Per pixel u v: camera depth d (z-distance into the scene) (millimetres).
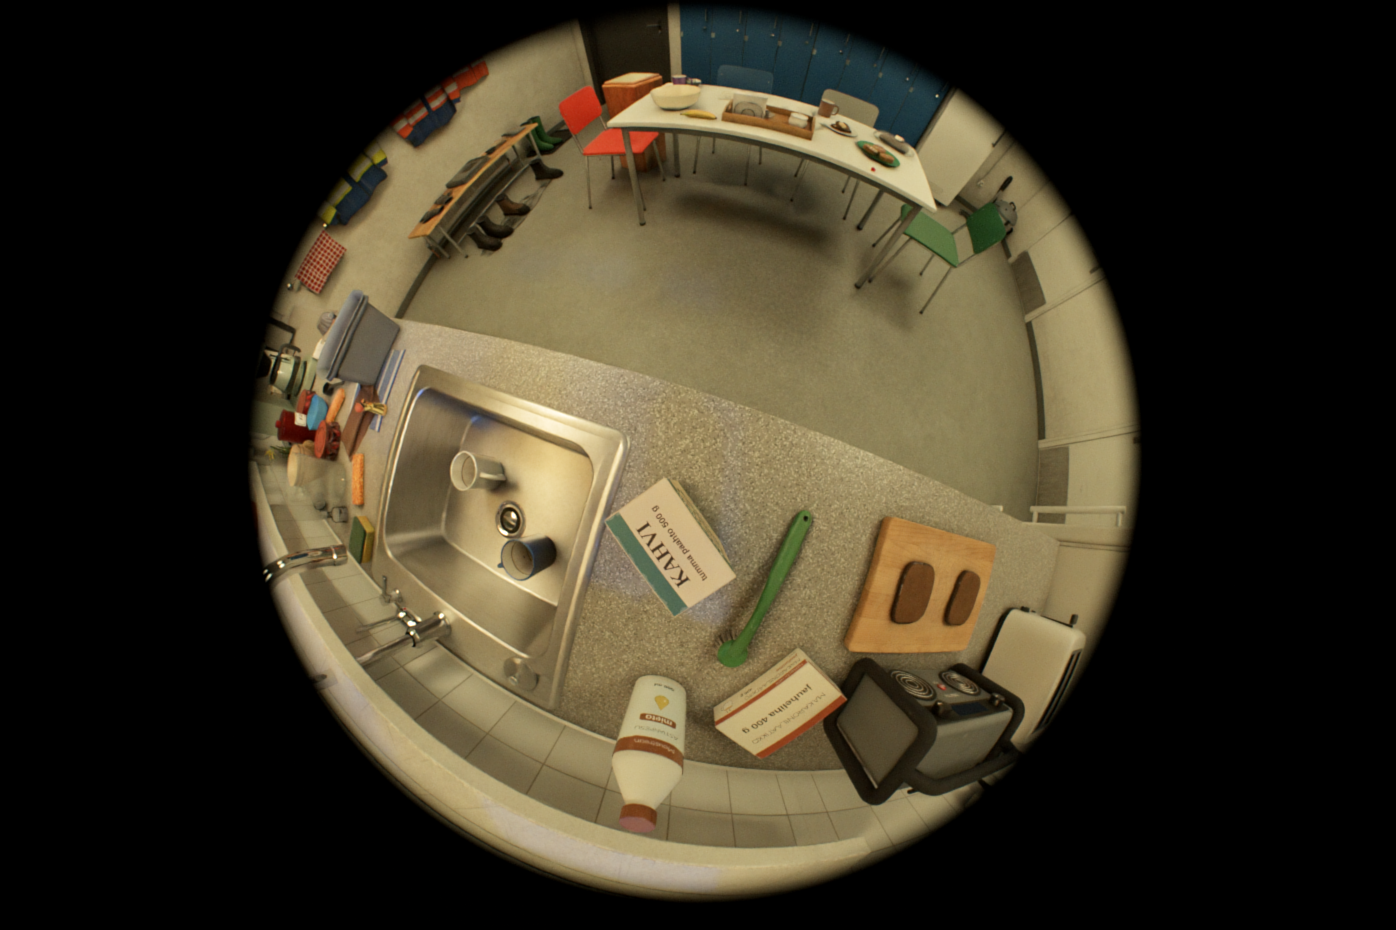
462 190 1098
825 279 1427
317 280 581
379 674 190
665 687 314
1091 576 227
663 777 168
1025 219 1149
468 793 98
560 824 107
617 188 1546
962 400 1338
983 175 1176
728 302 1397
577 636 349
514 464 551
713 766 310
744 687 338
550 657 340
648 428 387
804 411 1322
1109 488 590
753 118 690
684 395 392
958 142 883
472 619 353
